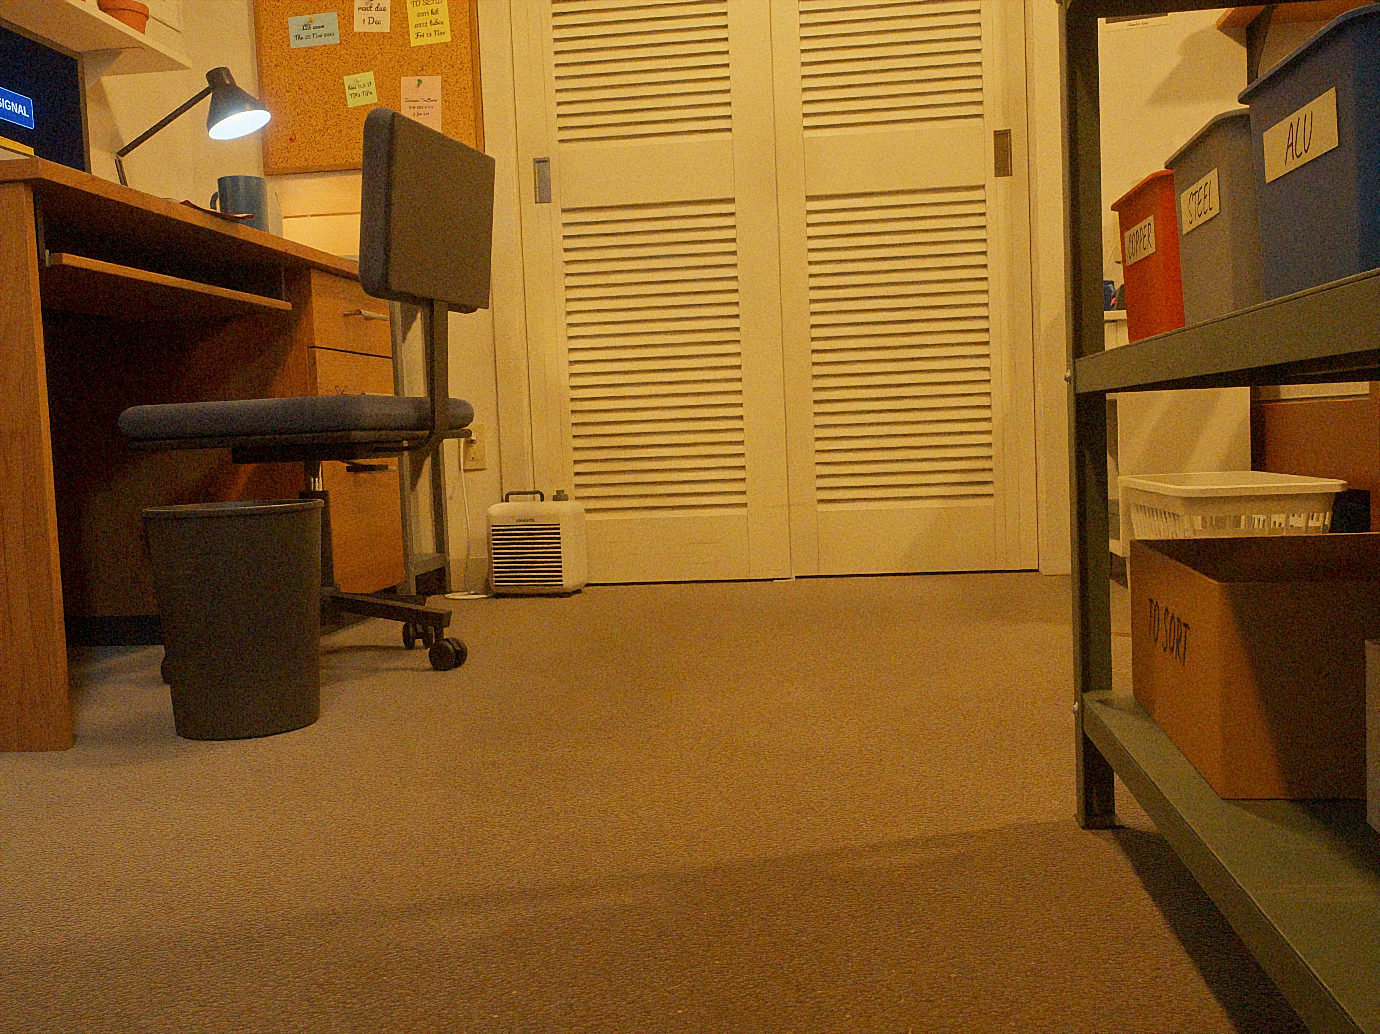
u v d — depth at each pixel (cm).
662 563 322.7
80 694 206.1
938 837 117.0
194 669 167.7
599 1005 85.4
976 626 236.5
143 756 161.7
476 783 142.2
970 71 310.1
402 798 137.5
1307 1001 59.0
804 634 235.7
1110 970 87.5
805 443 320.3
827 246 316.8
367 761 154.3
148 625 256.3
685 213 316.4
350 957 95.2
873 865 110.3
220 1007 87.5
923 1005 83.4
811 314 319.6
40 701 166.3
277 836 125.8
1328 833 76.7
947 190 314.0
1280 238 71.6
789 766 143.9
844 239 316.9
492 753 155.6
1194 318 91.2
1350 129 61.6
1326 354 53.9
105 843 125.9
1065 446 305.6
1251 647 83.3
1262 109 72.6
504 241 318.0
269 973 92.9
